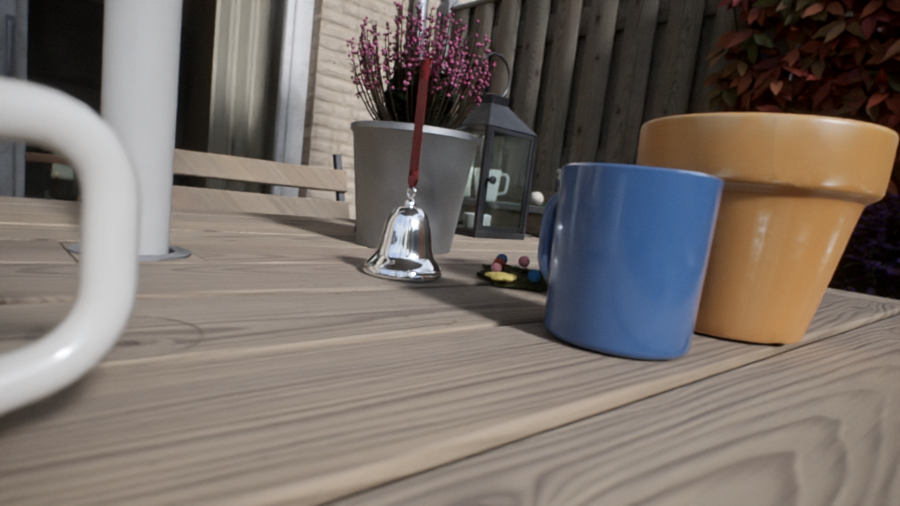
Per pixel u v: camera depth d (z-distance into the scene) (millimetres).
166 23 373
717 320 325
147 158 378
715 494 141
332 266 437
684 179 244
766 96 1757
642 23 2150
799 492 147
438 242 605
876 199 305
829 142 281
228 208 1233
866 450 183
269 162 1317
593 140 2313
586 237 261
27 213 548
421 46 635
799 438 186
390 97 599
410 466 143
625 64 2203
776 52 1757
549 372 227
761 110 1720
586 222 261
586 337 263
